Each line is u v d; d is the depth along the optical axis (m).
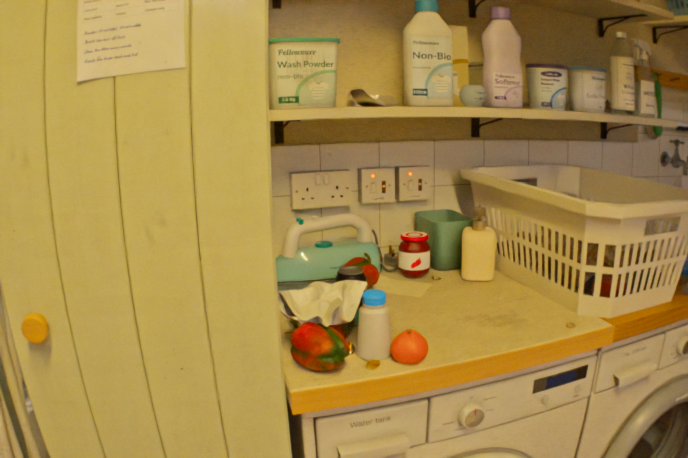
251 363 0.764
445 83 1.168
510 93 1.230
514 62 1.221
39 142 0.605
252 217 0.718
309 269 1.226
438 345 0.916
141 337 0.706
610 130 1.602
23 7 0.552
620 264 1.101
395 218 1.432
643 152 1.661
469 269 1.229
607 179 1.334
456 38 1.279
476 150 1.459
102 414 0.710
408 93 1.171
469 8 1.361
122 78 0.623
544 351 0.900
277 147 1.298
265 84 0.683
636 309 1.005
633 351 1.022
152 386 0.726
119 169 0.650
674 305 1.015
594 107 1.307
